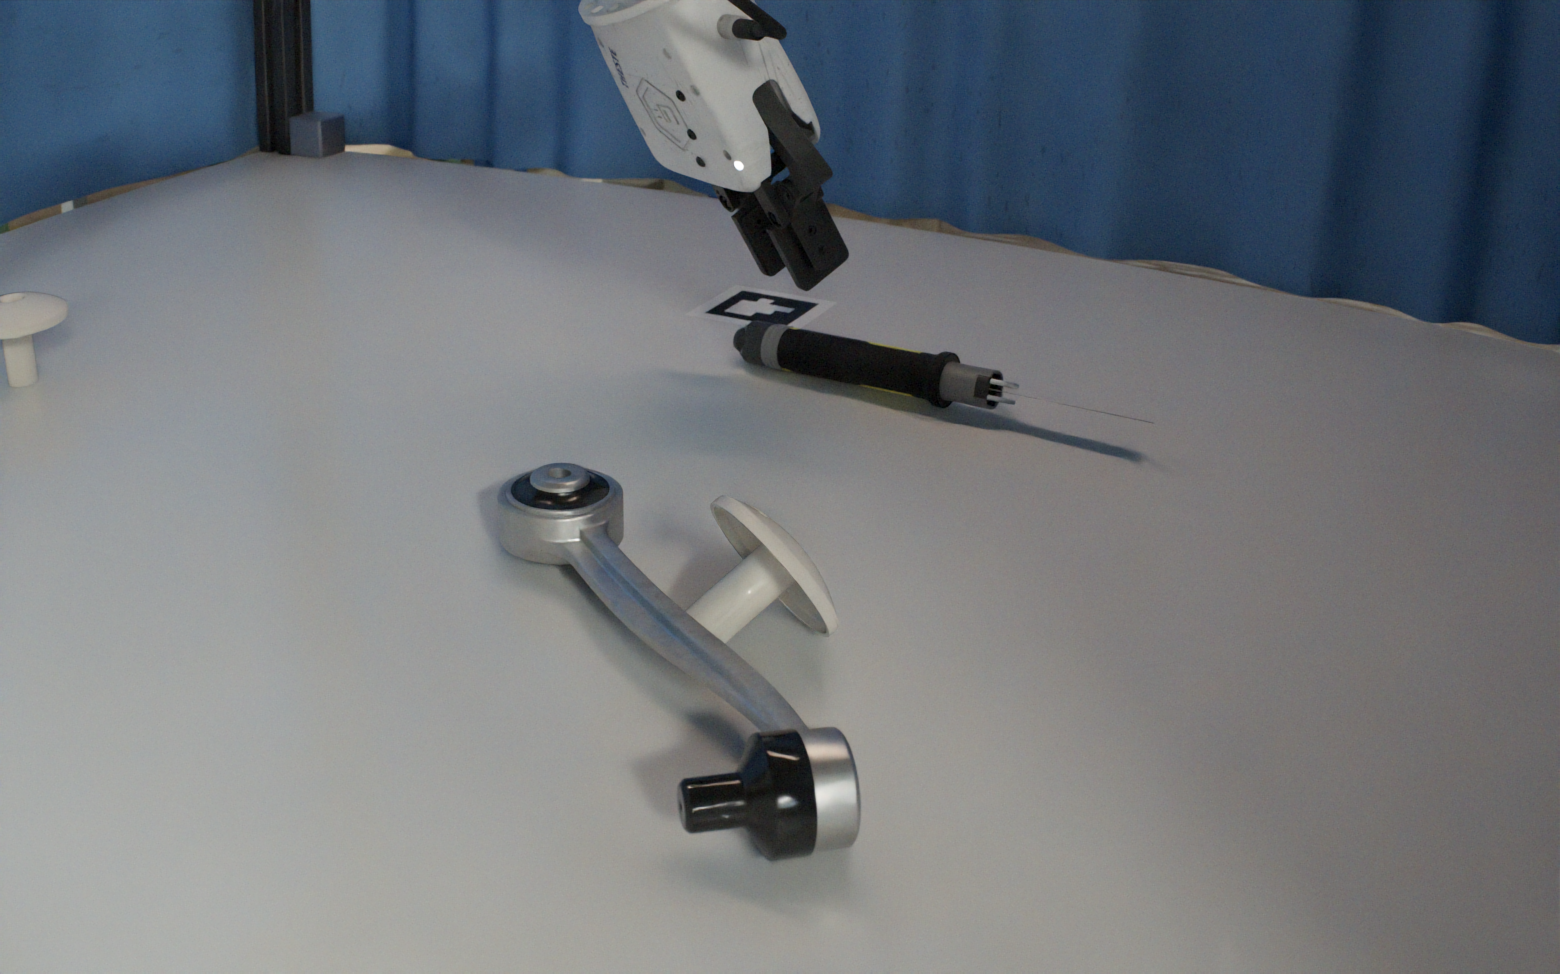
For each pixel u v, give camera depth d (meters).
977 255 1.027
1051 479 0.675
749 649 0.527
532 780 0.448
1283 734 0.484
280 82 1.249
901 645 0.533
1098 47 0.986
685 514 0.627
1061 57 1.019
